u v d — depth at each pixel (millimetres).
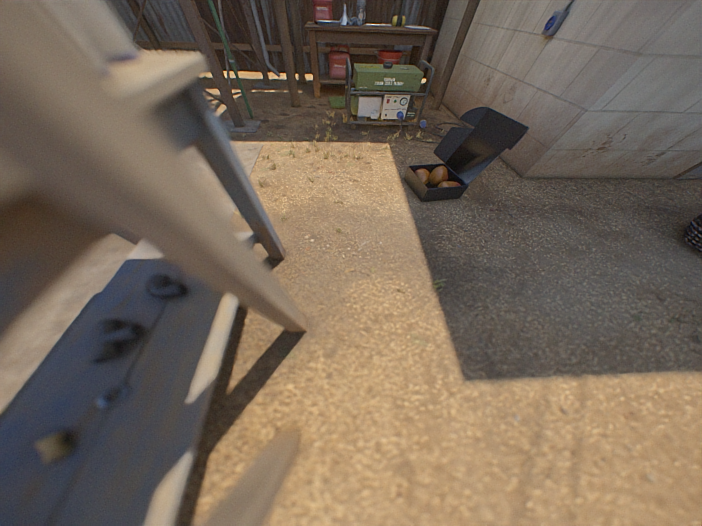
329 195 1285
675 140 1260
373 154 1637
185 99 374
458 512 504
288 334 754
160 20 2448
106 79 111
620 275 967
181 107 364
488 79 1762
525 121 1436
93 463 405
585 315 836
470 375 689
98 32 278
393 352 727
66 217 203
